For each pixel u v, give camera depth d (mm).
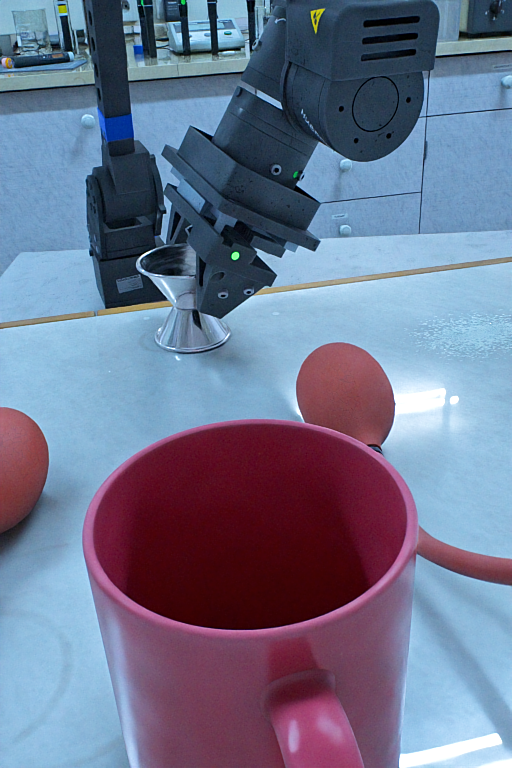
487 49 1978
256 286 423
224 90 1906
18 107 1824
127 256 975
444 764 223
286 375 436
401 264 1078
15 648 269
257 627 255
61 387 436
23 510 313
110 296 983
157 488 211
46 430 396
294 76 376
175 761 173
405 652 182
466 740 229
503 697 242
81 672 259
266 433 214
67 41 1976
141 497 206
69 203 1960
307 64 359
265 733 160
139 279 985
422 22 341
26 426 328
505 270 560
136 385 434
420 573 292
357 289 542
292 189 441
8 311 1000
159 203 923
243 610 250
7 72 1844
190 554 230
